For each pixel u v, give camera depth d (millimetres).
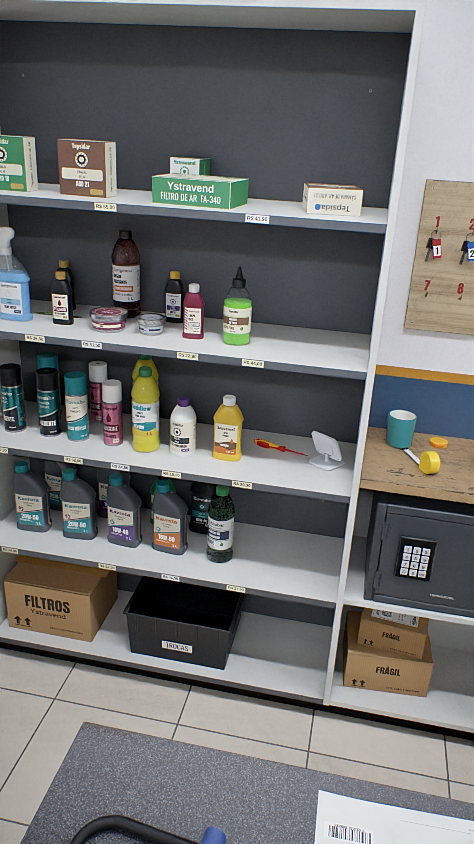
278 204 1765
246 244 1922
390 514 1798
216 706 2163
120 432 1988
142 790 869
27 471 2127
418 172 1766
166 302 1942
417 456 1895
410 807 866
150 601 2384
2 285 1861
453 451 1937
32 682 2216
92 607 2223
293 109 1760
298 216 1554
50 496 2290
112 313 1838
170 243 1965
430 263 1834
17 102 1895
